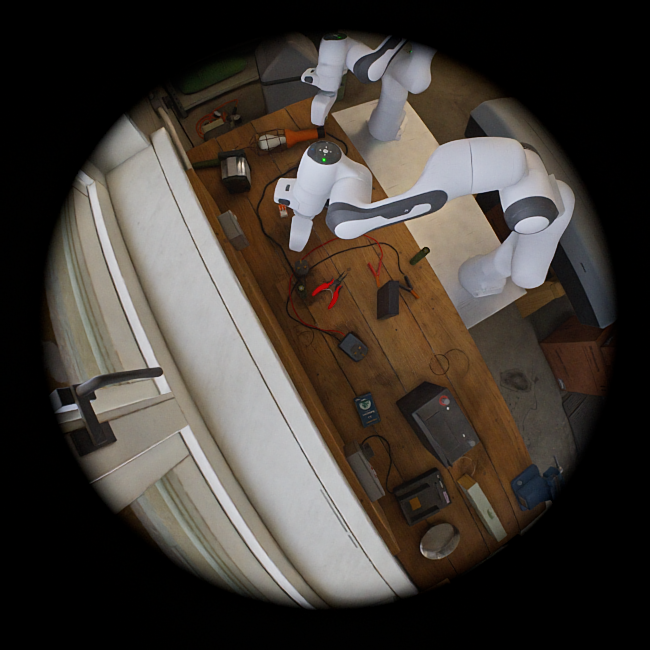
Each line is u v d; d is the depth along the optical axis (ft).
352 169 1.731
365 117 3.702
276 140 2.829
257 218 2.897
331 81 2.332
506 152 1.332
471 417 2.770
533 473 2.684
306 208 2.027
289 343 2.706
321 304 2.824
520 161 1.330
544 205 1.420
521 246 2.201
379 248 2.927
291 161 2.996
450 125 6.548
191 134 6.132
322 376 2.742
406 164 3.640
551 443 5.721
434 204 1.590
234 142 2.991
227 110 6.262
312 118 2.613
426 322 2.861
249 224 2.884
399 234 2.958
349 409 2.719
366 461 2.102
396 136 3.653
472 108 6.689
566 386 5.621
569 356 5.179
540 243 1.991
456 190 1.554
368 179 1.824
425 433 2.231
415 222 3.541
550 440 5.728
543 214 1.441
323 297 2.834
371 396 2.695
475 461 2.719
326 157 1.605
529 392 5.833
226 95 6.321
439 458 2.228
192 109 6.228
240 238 2.314
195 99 5.915
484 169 1.409
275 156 2.994
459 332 2.868
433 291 2.904
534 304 5.480
